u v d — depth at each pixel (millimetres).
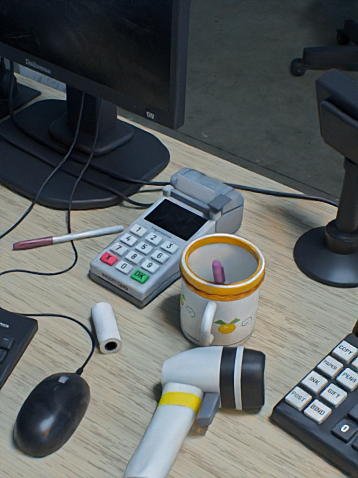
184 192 1148
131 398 979
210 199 1125
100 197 1210
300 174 2895
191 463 917
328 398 935
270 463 918
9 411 963
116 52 1061
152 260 1089
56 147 1285
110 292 1100
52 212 1213
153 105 1071
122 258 1095
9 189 1249
